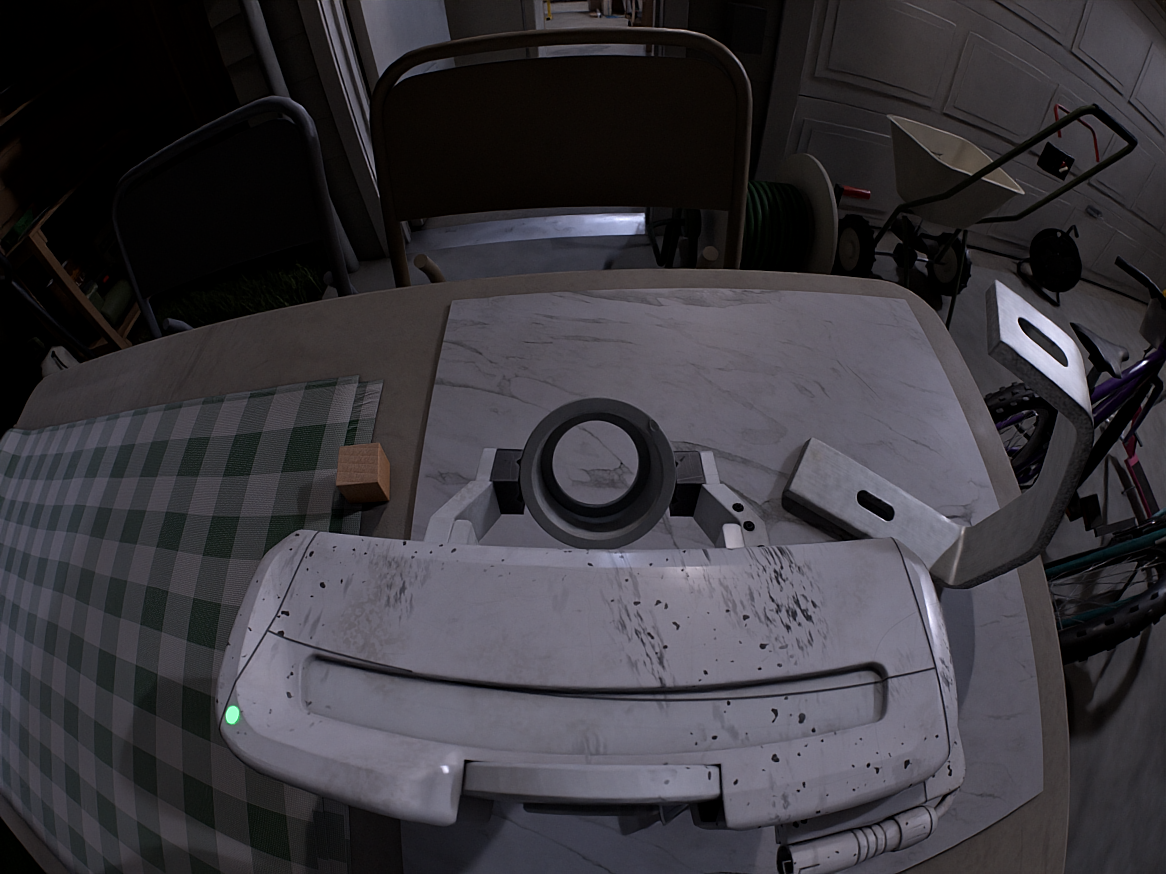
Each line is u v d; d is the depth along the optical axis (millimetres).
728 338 298
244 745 64
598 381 282
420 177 471
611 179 475
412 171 466
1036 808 116
